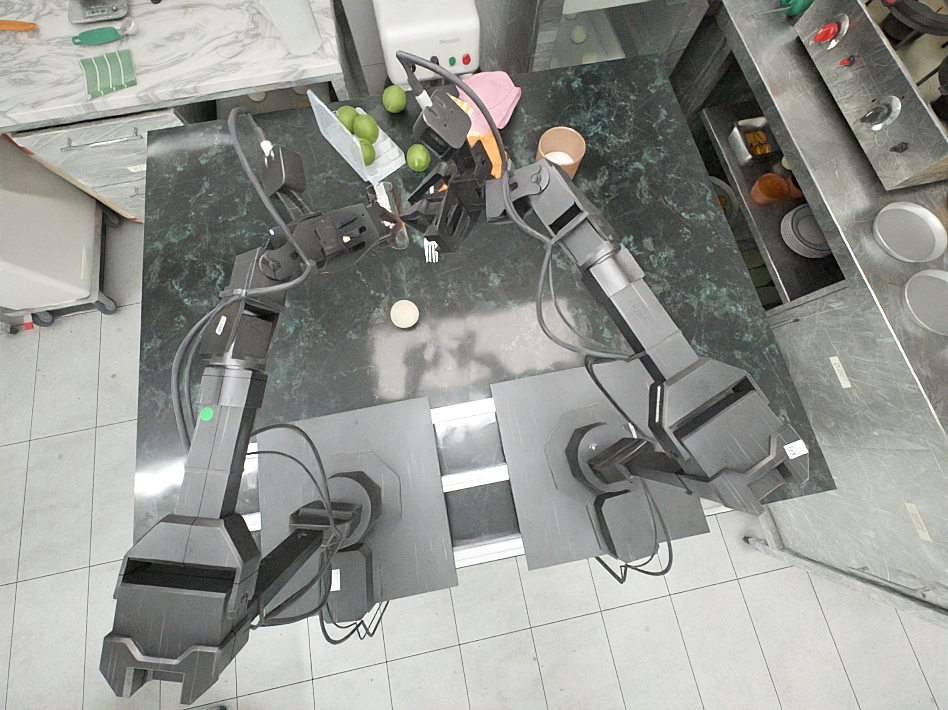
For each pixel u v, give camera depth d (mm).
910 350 813
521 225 343
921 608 904
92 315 1750
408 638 1418
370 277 869
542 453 734
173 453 771
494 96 972
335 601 623
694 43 1230
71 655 1408
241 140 968
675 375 326
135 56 1005
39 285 1460
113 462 1583
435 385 805
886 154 876
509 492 750
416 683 1381
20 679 1389
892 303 841
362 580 631
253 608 359
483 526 734
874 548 1006
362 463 722
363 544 677
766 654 1400
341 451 736
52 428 1620
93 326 1736
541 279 360
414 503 711
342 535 505
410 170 943
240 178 939
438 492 716
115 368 1686
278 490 718
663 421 317
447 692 1374
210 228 903
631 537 646
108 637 273
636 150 955
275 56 1004
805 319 1050
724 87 1315
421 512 707
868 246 877
